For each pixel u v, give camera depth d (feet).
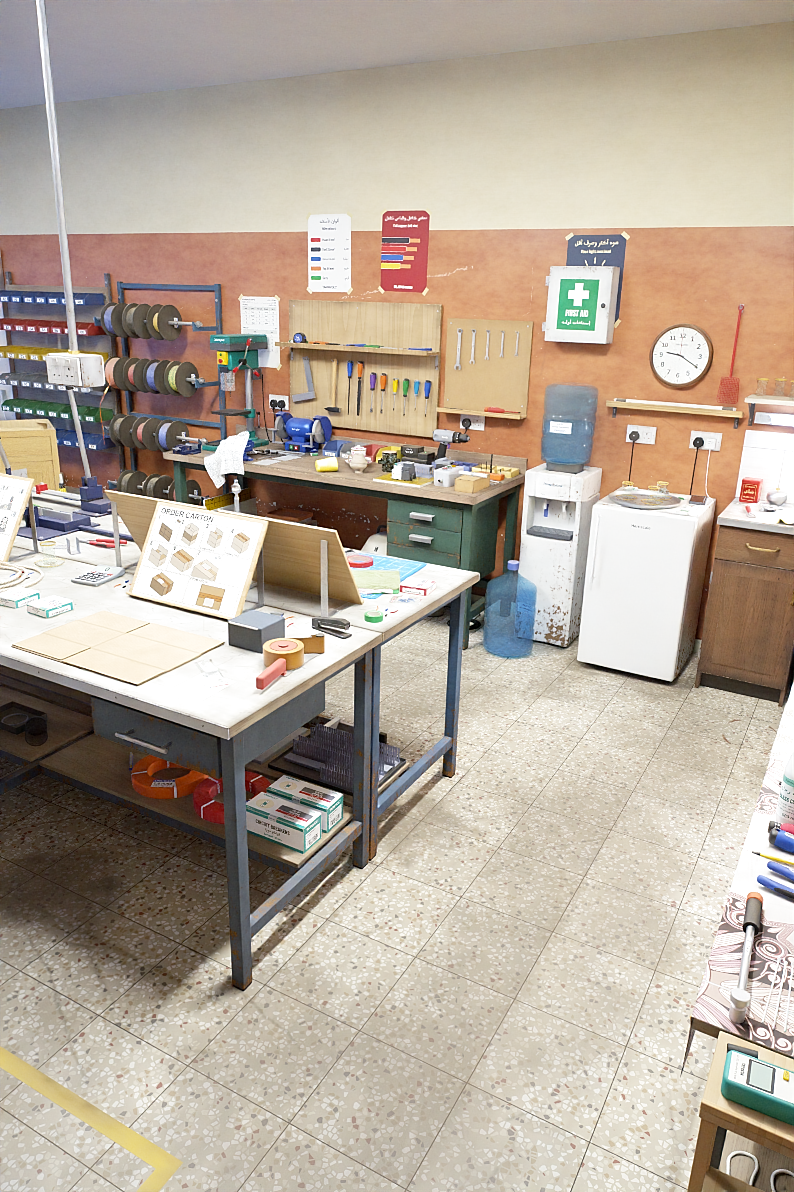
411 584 9.477
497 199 14.606
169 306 17.726
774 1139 3.591
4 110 19.440
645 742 11.983
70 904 8.536
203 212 17.583
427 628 15.870
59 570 9.912
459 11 11.939
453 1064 6.876
